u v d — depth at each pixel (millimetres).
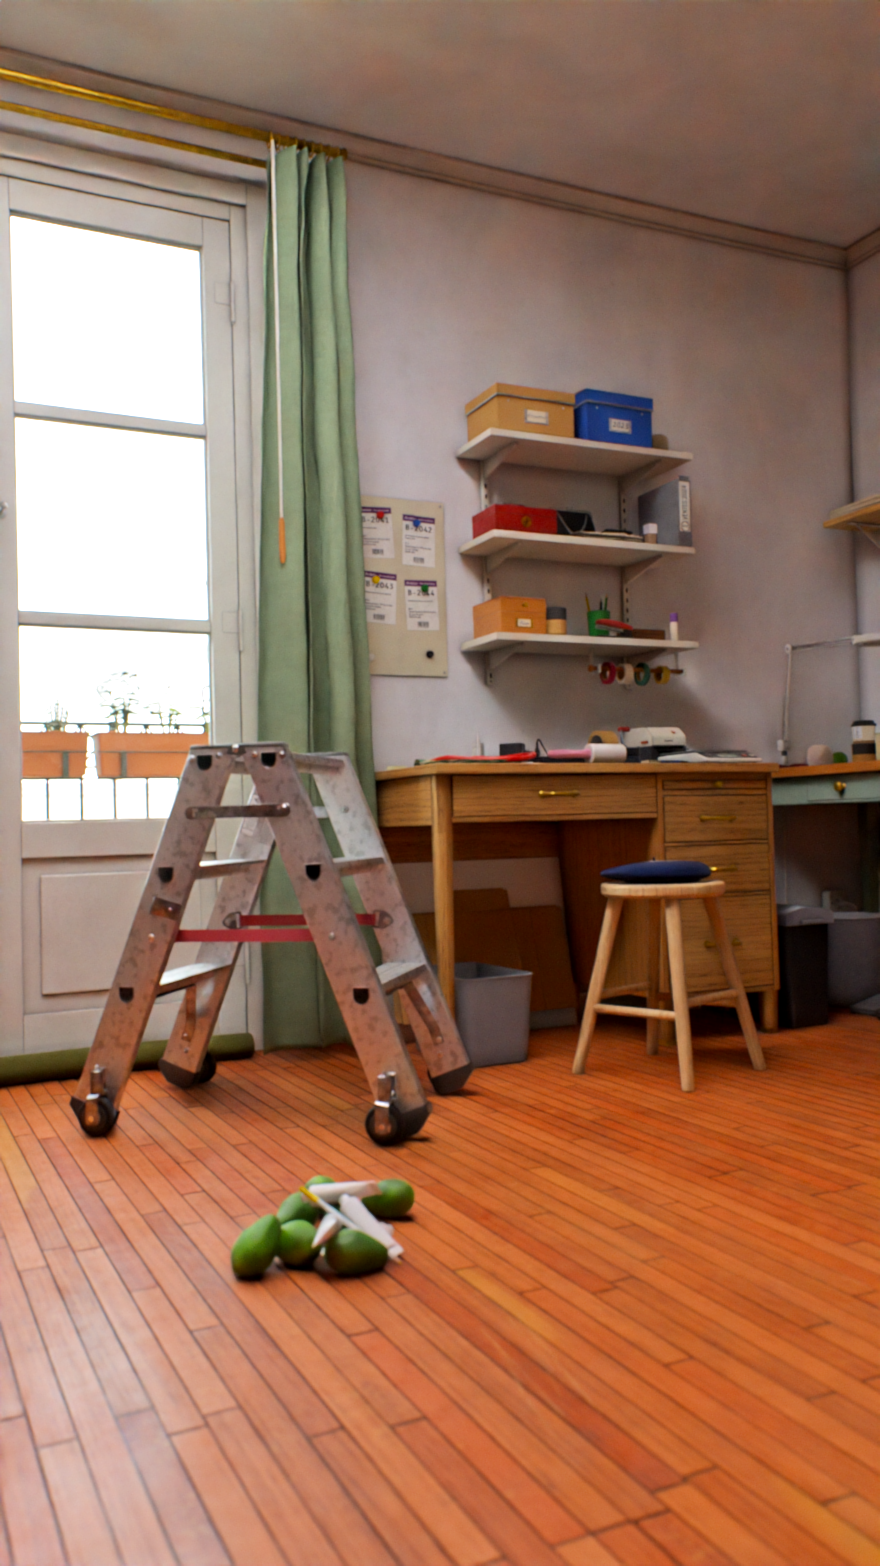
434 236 3662
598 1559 1001
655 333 3996
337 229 3261
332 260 3267
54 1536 1058
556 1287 1576
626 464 3768
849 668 4293
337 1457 1170
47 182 3187
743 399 4142
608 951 2901
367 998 2411
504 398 3463
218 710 3318
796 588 4206
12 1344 1454
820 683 4233
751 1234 1759
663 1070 2916
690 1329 1439
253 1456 1177
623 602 3885
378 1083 2292
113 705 3219
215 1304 1552
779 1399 1264
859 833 4207
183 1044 2852
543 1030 3517
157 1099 2750
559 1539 1030
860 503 4048
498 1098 2663
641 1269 1632
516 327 3771
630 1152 2204
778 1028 3457
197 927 3273
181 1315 1520
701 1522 1050
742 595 4104
